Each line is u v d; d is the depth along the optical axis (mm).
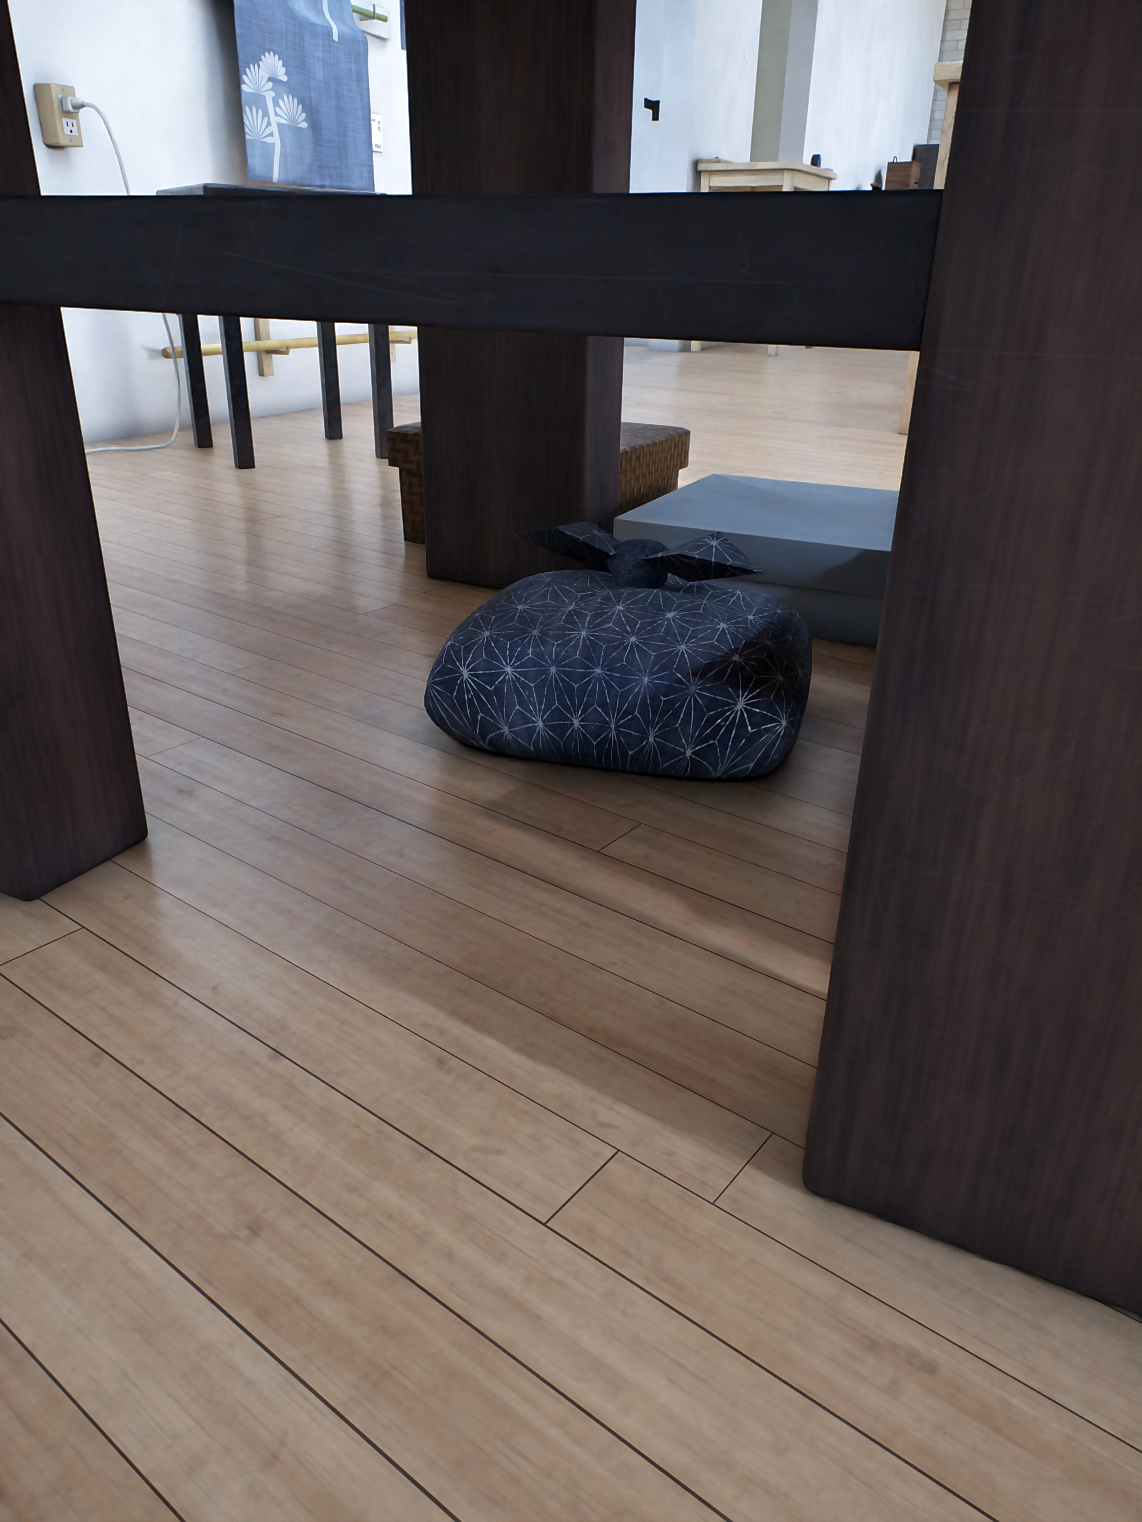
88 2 2231
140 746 942
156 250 510
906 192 364
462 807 848
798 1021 615
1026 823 389
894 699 394
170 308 519
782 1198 498
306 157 2714
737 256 394
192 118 2510
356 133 2849
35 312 627
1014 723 378
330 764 916
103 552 1549
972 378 345
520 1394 410
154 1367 418
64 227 530
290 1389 411
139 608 1308
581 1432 398
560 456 1301
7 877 706
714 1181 507
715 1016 618
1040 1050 419
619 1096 557
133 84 2358
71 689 702
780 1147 527
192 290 509
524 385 1289
